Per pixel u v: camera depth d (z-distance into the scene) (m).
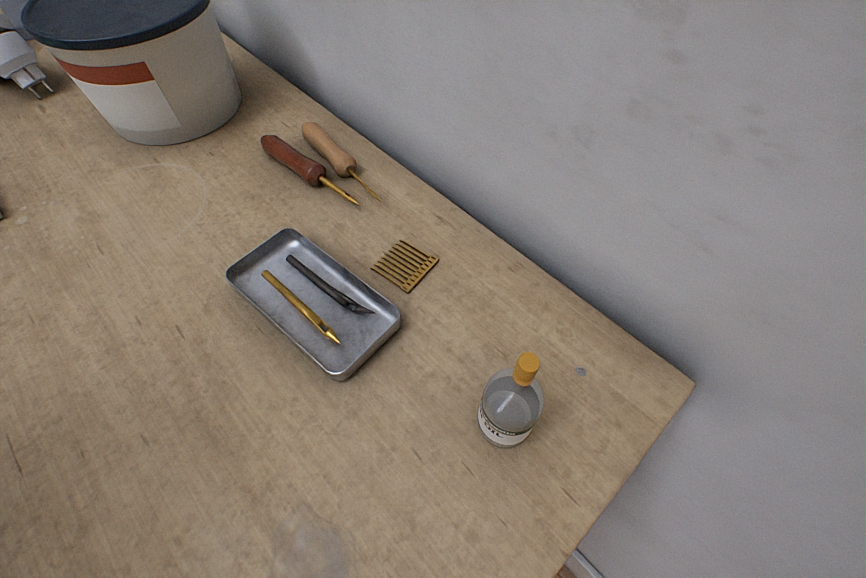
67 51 0.373
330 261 0.358
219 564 0.247
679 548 0.522
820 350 0.243
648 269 0.301
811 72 0.176
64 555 0.250
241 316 0.340
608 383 0.308
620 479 0.272
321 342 0.326
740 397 0.308
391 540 0.254
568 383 0.309
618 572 0.755
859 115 0.173
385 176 0.432
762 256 0.236
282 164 0.443
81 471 0.276
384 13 0.350
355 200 0.394
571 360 0.319
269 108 0.498
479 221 0.426
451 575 0.244
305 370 0.315
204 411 0.298
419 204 0.410
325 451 0.282
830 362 0.243
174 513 0.262
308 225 0.395
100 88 0.402
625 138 0.255
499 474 0.274
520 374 0.212
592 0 0.223
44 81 0.507
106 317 0.340
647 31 0.213
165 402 0.301
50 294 0.353
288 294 0.339
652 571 0.632
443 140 0.391
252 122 0.483
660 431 0.290
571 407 0.299
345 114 0.505
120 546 0.252
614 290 0.340
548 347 0.325
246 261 0.356
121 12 0.390
